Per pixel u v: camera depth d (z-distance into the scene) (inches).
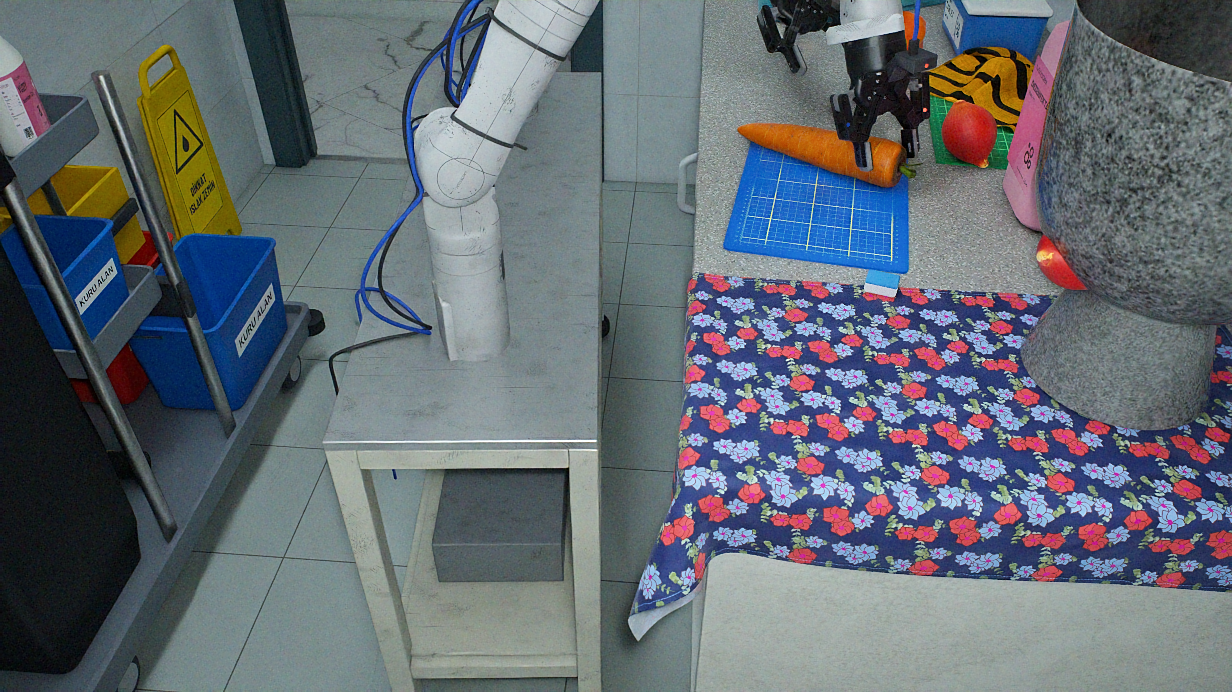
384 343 50.71
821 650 39.29
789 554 34.91
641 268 104.99
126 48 91.50
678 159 117.30
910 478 33.43
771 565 35.97
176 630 68.91
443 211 45.42
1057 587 35.40
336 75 144.10
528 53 39.37
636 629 36.90
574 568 51.51
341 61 148.18
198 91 105.22
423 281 55.14
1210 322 31.21
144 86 89.00
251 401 77.76
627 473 81.17
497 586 61.72
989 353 38.84
